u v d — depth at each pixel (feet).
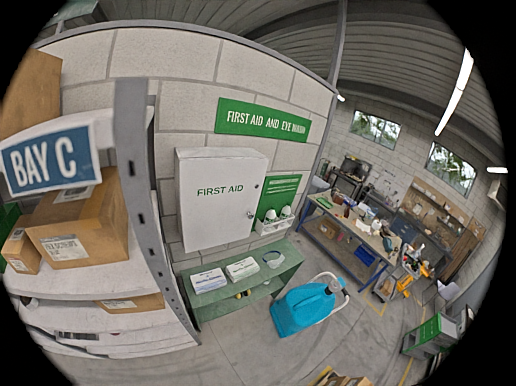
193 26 1.088
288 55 8.239
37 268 0.384
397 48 2.527
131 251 1.065
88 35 0.496
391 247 4.867
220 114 1.906
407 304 4.385
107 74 0.941
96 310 1.027
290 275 4.564
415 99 4.998
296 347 3.596
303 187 3.831
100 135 0.370
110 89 1.056
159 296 1.407
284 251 4.218
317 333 4.066
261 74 1.863
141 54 1.032
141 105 0.405
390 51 3.049
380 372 1.673
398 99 6.081
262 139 2.483
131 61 1.017
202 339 3.552
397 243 5.616
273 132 2.484
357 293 5.692
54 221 0.499
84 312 0.890
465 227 3.511
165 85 1.387
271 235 4.260
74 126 0.286
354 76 7.723
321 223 8.803
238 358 3.151
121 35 0.757
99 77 0.897
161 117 1.565
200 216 1.993
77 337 0.774
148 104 1.385
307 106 2.573
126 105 0.376
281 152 2.841
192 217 1.934
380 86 6.856
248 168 1.996
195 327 3.885
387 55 3.400
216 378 2.382
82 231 0.653
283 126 2.520
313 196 8.512
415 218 8.041
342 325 4.257
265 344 3.707
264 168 2.136
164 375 2.006
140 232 0.639
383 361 2.098
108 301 0.985
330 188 16.356
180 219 1.942
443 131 5.134
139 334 1.591
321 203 7.830
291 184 3.426
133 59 1.016
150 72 1.212
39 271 0.390
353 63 5.918
